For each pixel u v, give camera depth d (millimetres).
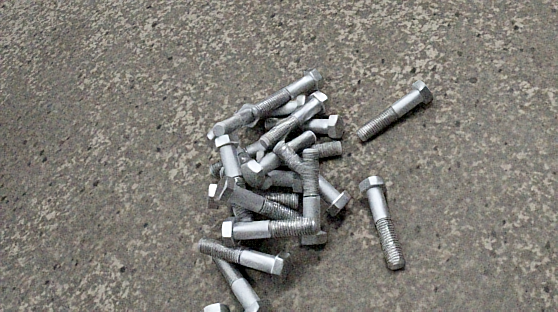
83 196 560
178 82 641
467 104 535
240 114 539
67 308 479
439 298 421
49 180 584
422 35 608
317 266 459
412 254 449
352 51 615
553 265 418
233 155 496
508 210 456
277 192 499
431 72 571
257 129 571
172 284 475
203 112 602
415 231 462
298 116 534
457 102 539
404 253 451
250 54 646
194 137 581
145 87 647
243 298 438
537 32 575
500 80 545
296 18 670
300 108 542
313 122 542
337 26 646
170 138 587
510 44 572
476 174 484
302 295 445
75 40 736
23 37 767
